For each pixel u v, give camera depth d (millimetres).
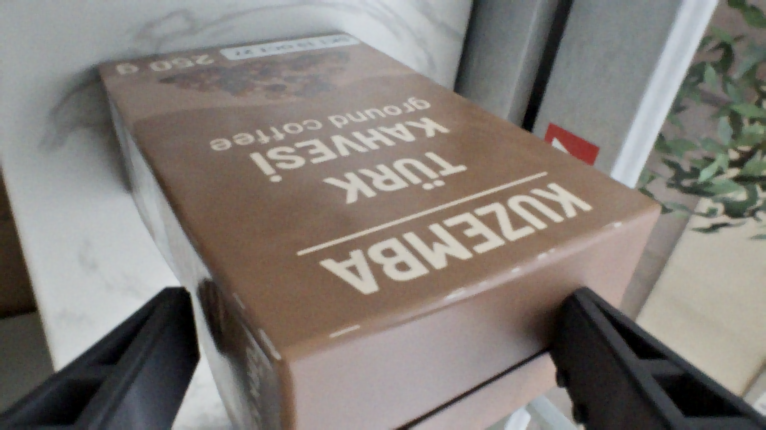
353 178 104
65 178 165
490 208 98
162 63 153
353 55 167
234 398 97
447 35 218
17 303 1186
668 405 71
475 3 224
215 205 95
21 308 1197
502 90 221
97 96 158
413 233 91
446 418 98
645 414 72
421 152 116
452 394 95
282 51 167
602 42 193
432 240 90
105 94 159
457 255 87
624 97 190
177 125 120
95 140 164
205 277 90
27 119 151
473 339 88
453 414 99
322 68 155
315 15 182
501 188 104
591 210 100
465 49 234
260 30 174
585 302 97
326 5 183
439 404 94
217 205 95
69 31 146
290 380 73
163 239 133
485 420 109
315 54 166
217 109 128
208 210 94
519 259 87
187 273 103
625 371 79
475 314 85
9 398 980
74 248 178
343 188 101
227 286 80
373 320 76
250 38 174
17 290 1170
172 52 163
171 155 109
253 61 157
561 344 102
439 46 219
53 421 74
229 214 93
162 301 95
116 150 169
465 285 82
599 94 198
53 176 163
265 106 130
